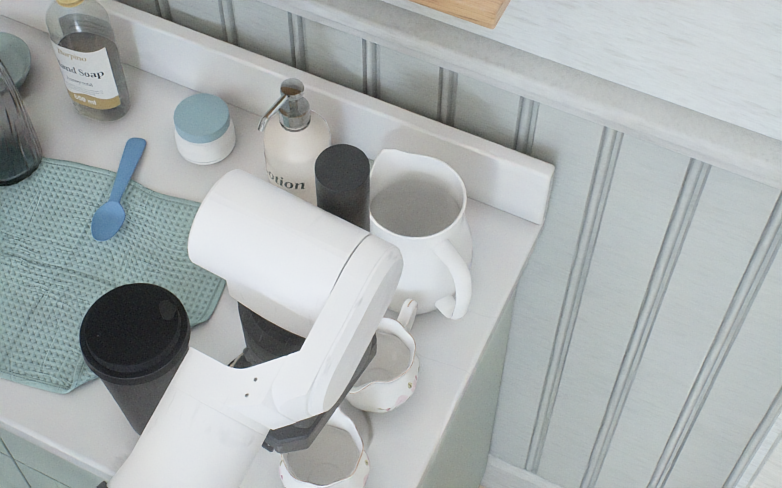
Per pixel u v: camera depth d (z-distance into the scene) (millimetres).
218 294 1236
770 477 1545
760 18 1018
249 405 666
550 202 1324
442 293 1172
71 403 1162
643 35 1094
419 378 1181
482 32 1189
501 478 1924
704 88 1109
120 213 1281
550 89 1154
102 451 1132
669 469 1674
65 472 1279
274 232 697
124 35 1385
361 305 679
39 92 1405
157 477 658
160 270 1254
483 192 1293
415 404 1164
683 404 1516
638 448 1657
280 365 671
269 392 668
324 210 724
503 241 1281
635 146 1191
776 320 1298
